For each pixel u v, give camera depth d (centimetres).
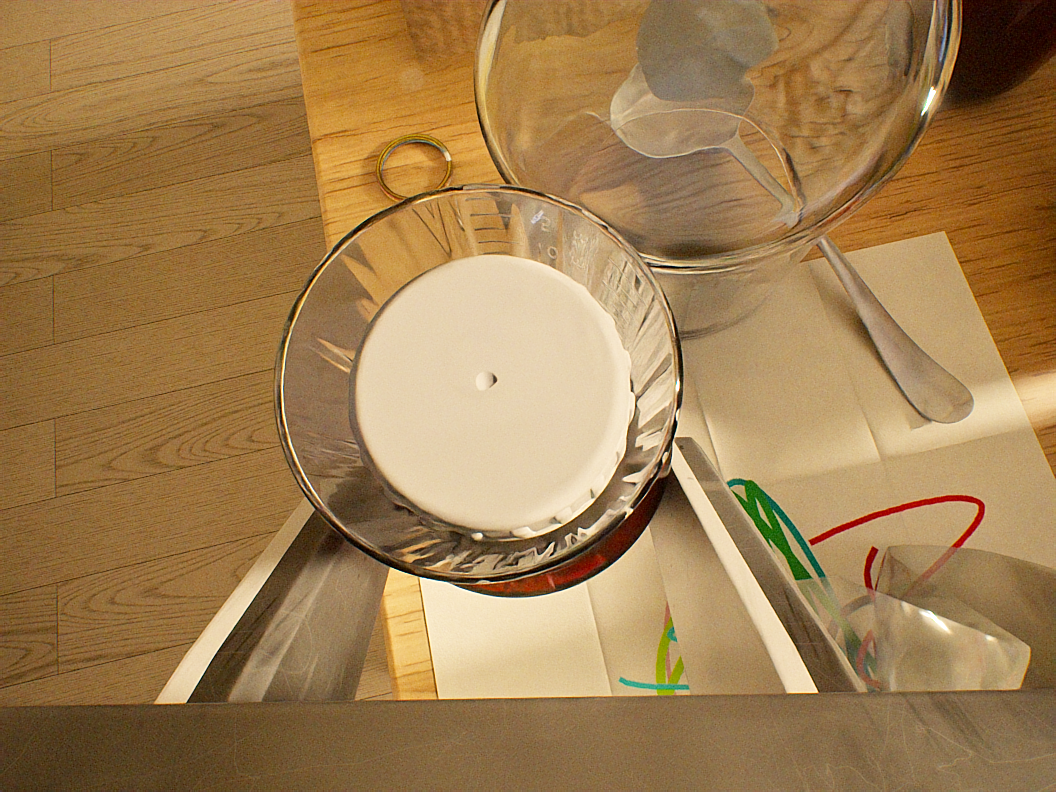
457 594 16.0
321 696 6.4
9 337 117.7
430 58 20.5
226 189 124.8
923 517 16.1
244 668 5.0
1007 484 16.3
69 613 103.7
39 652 102.2
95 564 105.8
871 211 18.6
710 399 17.2
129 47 135.3
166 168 126.6
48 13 138.6
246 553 105.4
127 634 102.5
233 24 136.0
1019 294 17.7
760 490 16.5
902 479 16.4
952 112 19.4
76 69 134.1
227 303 118.0
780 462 16.6
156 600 103.8
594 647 15.6
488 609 15.9
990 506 16.2
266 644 5.3
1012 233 18.2
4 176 127.4
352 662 7.5
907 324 17.6
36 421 113.0
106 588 104.6
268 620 5.6
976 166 18.9
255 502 107.7
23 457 111.2
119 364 115.4
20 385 115.0
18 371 115.7
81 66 134.3
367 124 20.0
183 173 126.2
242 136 128.1
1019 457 16.5
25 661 101.9
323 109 20.2
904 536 16.0
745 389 17.2
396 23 21.1
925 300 17.7
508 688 15.4
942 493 16.3
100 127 129.9
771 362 17.4
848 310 17.7
